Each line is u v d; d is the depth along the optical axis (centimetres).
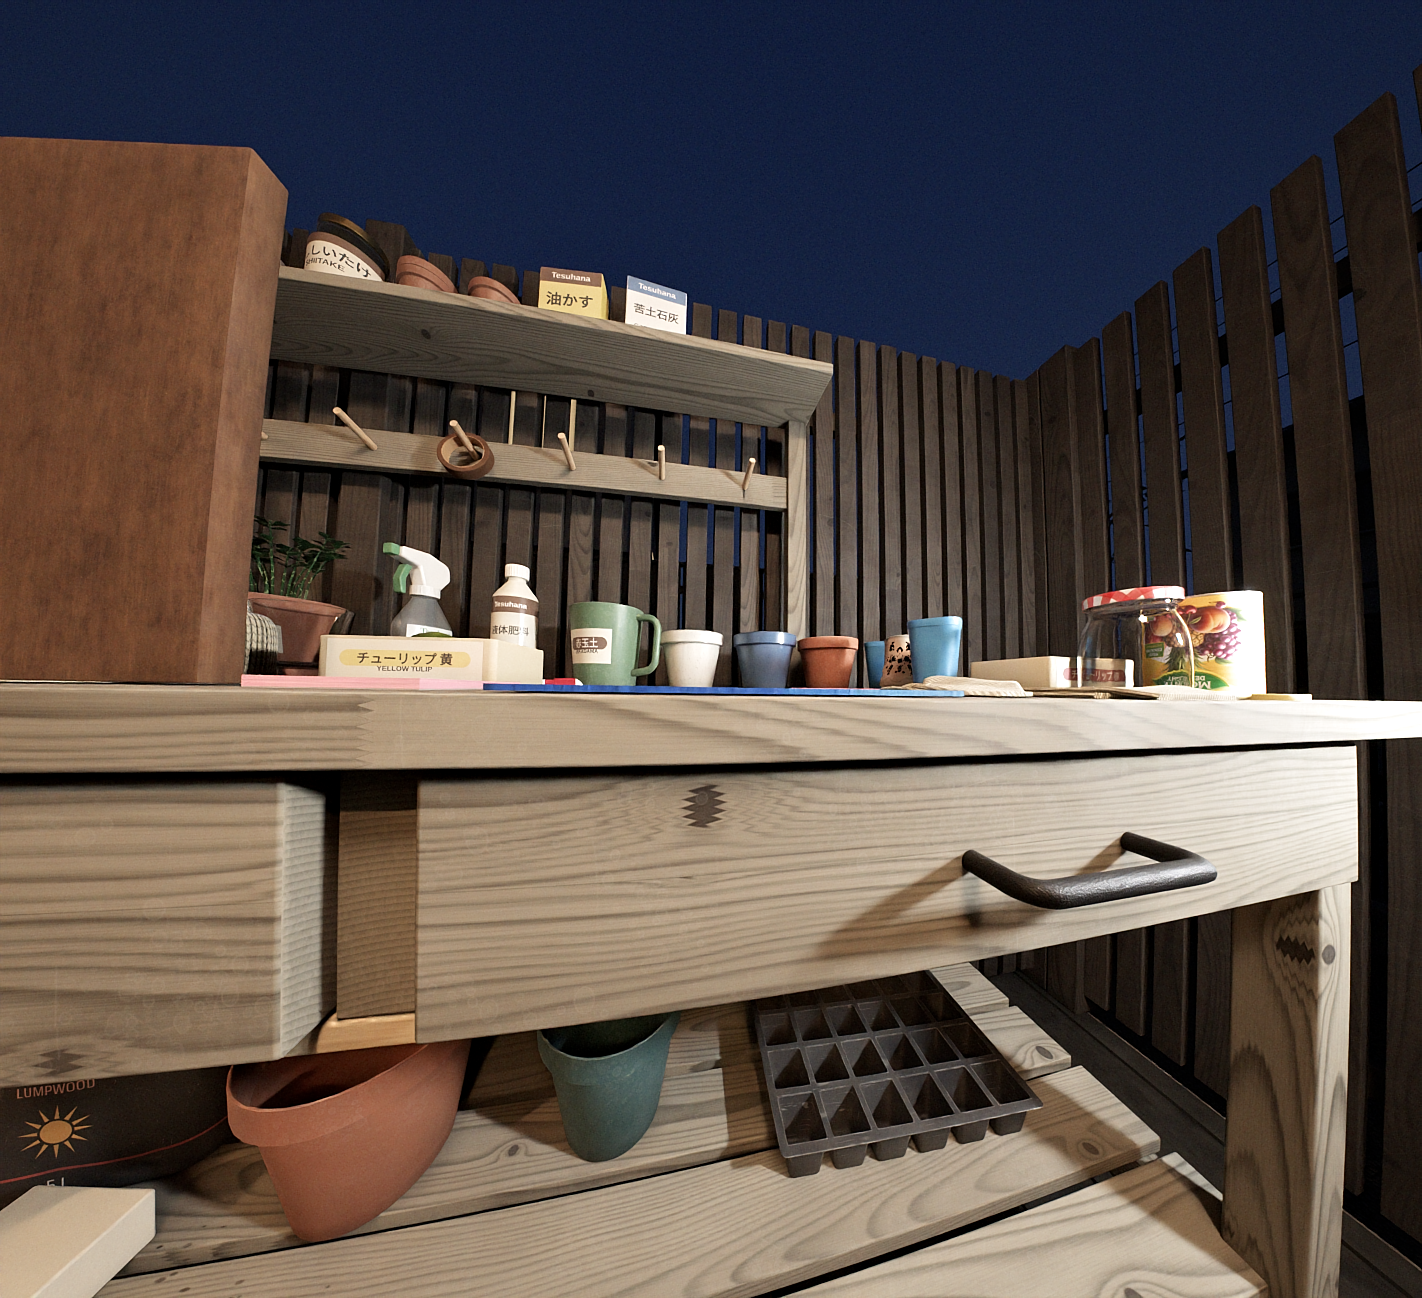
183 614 17.8
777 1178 34.9
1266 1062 28.3
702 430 75.2
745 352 57.1
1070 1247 29.7
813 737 15.1
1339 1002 26.4
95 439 17.7
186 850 11.7
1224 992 58.0
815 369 59.5
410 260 50.8
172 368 18.1
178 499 17.9
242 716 11.3
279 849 12.3
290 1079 34.0
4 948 10.7
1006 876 15.4
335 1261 28.3
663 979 14.7
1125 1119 39.4
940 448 88.4
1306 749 23.5
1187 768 21.0
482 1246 29.7
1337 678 48.5
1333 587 48.9
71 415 17.6
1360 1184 44.5
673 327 60.3
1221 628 29.4
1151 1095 61.9
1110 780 19.7
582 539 70.0
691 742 14.1
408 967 14.5
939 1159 36.3
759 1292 28.3
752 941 15.5
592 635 49.2
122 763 10.6
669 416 73.9
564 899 14.1
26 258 17.7
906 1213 32.2
